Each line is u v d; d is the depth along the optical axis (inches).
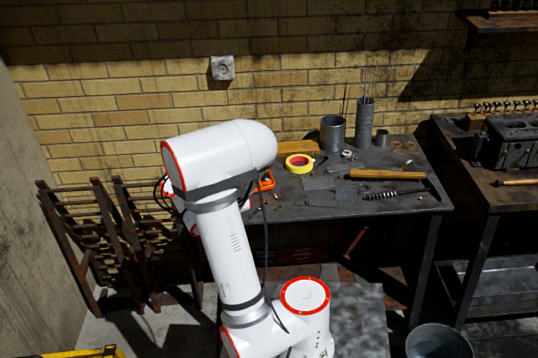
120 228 81.89
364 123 73.21
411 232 97.65
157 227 89.43
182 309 90.46
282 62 71.75
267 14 67.07
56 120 73.67
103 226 79.42
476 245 66.34
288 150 74.35
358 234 87.25
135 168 80.72
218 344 84.25
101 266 88.68
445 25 70.89
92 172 80.29
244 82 73.10
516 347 83.69
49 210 72.02
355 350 47.82
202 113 75.62
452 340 76.32
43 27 64.91
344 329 49.85
